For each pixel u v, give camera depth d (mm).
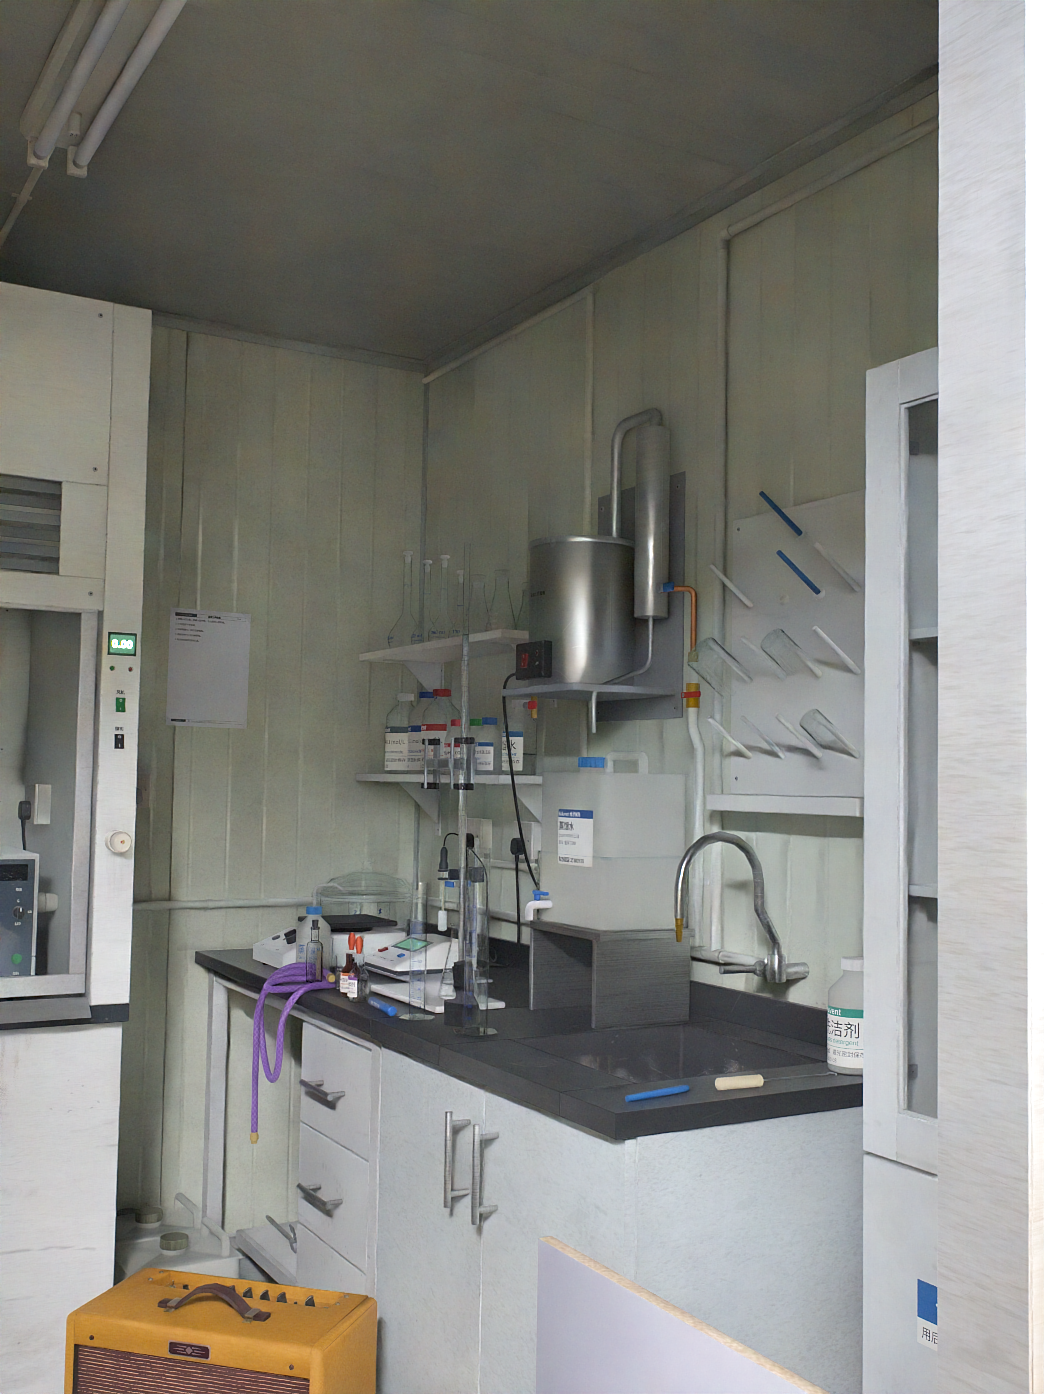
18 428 2585
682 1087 1960
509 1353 2083
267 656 3608
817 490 2458
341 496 3729
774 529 2526
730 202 2705
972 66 818
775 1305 1959
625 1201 1842
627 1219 1843
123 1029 3386
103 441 2663
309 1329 2202
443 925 2981
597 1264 1347
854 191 2409
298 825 3632
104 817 2636
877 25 2115
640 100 2360
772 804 2411
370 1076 2592
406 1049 2390
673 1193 1879
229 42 2197
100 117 2300
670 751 2805
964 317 815
